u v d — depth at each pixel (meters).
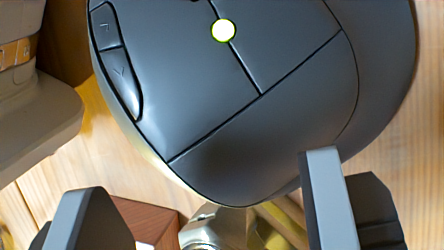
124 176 0.227
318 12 0.117
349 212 0.060
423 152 0.164
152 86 0.109
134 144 0.117
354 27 0.124
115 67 0.110
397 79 0.141
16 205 0.280
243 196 0.125
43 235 0.078
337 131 0.135
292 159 0.125
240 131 0.112
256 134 0.114
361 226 0.063
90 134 0.221
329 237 0.057
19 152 0.154
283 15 0.113
